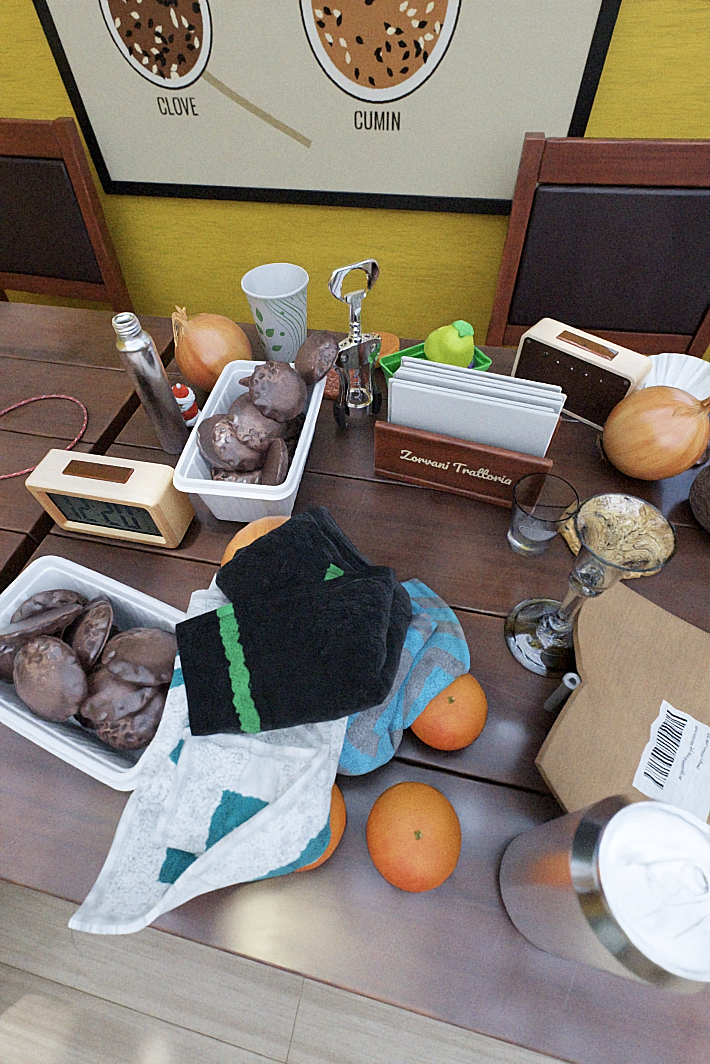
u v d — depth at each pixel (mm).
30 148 1007
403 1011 845
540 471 456
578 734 334
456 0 770
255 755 312
